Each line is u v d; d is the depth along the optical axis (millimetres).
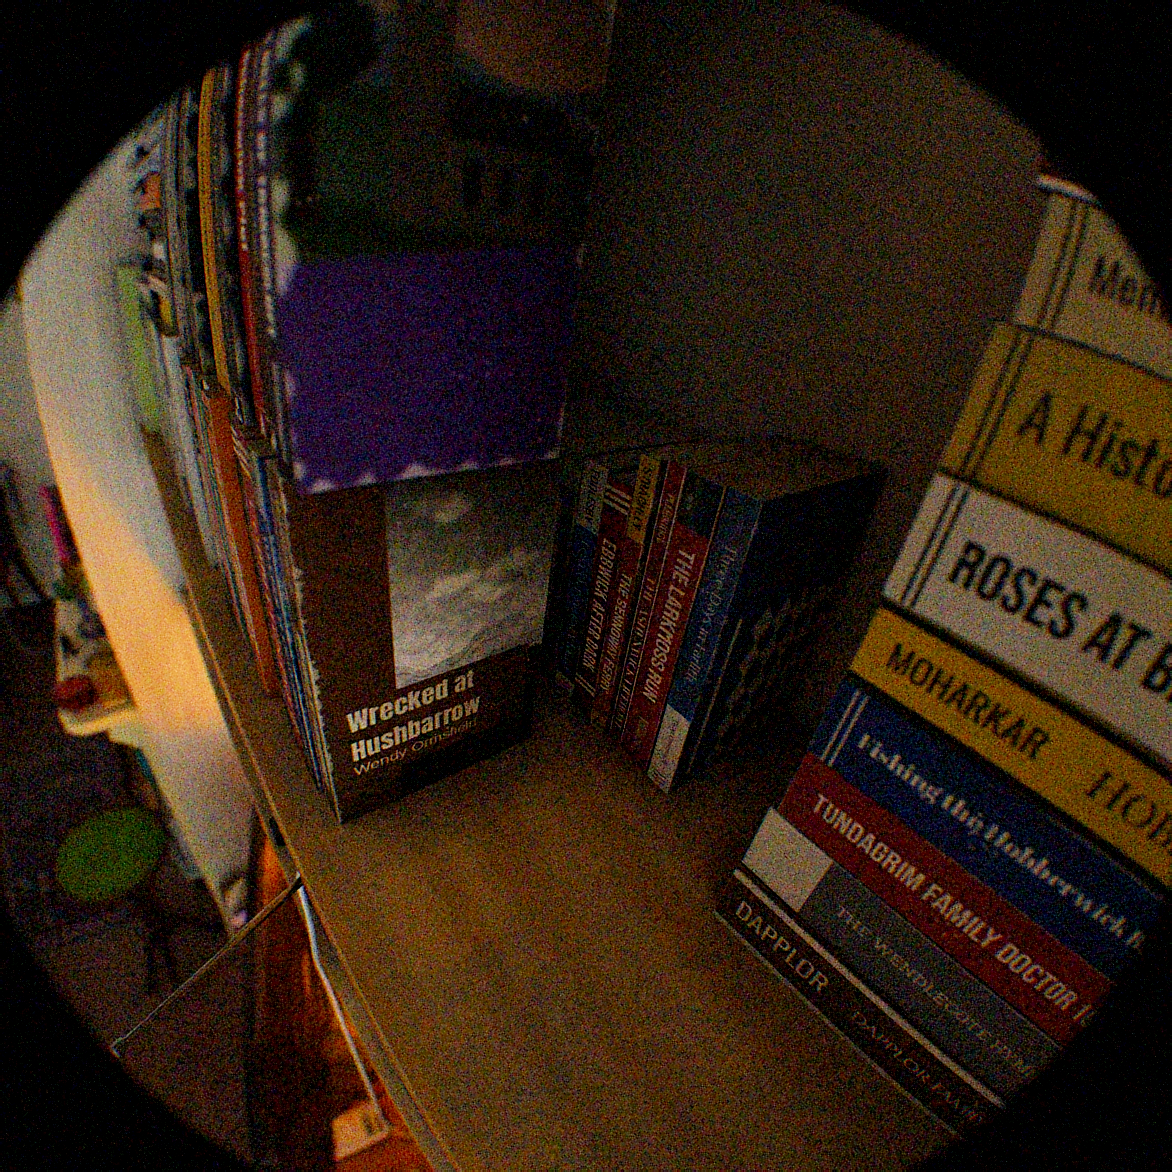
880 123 273
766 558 276
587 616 369
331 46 124
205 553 503
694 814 344
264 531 236
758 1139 204
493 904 281
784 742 407
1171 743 125
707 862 317
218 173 184
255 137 141
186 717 1062
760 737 408
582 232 201
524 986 249
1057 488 139
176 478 623
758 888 260
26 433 2477
